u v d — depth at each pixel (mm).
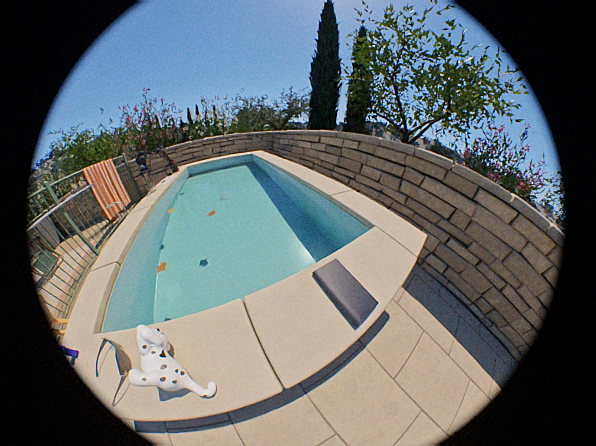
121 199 1128
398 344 426
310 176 1071
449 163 497
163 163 1808
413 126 1490
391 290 296
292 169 1234
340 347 194
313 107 4144
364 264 381
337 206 757
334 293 290
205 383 103
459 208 513
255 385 124
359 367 373
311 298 297
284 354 184
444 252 652
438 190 631
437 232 698
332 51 2417
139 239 461
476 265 411
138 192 1661
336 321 245
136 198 1578
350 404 216
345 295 283
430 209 744
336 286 306
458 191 521
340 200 737
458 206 517
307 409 218
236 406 80
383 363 361
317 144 1670
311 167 2062
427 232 781
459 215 521
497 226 268
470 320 329
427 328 443
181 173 1413
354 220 668
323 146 1585
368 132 37822
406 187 870
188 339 170
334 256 411
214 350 168
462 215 500
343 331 223
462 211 498
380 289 304
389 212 656
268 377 141
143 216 542
